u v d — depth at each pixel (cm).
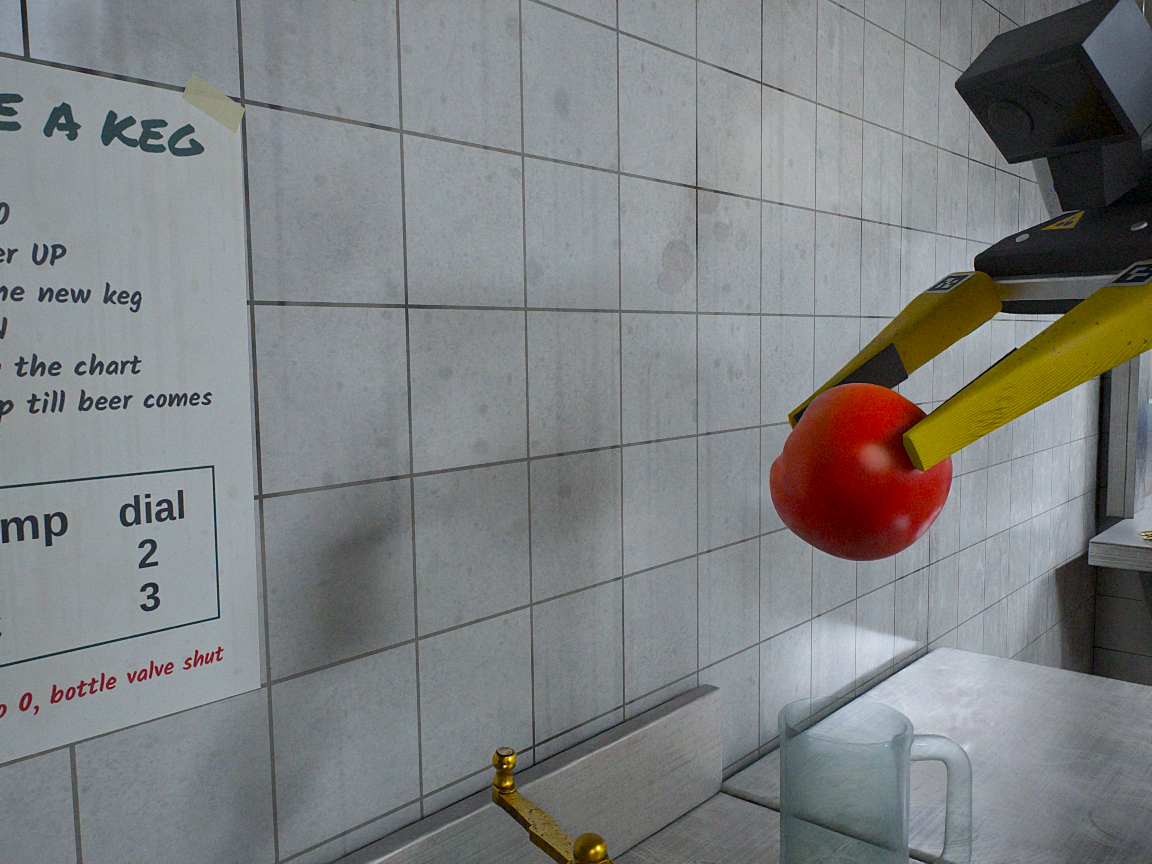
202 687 48.5
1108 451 177.3
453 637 61.2
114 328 44.3
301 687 53.1
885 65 103.0
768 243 87.2
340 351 53.8
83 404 43.5
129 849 46.4
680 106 76.2
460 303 60.2
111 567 44.8
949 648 118.8
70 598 43.5
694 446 80.1
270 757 51.9
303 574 52.8
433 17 57.5
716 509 83.1
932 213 114.5
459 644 61.6
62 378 42.8
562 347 67.4
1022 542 146.5
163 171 45.6
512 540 64.7
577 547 69.7
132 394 45.1
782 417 90.7
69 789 44.2
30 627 42.3
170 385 46.4
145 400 45.6
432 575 59.7
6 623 41.6
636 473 74.4
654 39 73.3
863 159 100.3
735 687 86.9
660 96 74.2
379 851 55.6
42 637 42.7
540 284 65.5
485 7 60.5
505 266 62.9
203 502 48.0
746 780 83.9
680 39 75.8
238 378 49.0
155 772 47.2
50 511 42.7
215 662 48.9
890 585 111.0
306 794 53.7
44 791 43.4
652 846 73.2
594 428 70.4
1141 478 180.1
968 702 101.1
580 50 67.2
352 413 54.6
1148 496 196.1
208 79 47.3
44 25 41.7
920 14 109.0
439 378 59.3
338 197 53.2
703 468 81.3
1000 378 34.1
